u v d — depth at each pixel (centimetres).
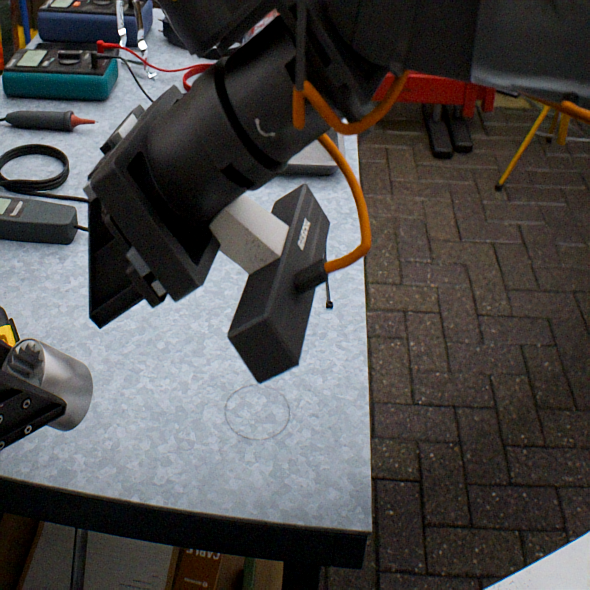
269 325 33.6
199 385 64.0
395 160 252.4
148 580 97.5
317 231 42.5
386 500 138.7
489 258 203.3
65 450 58.0
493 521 131.5
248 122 34.9
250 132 35.0
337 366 65.1
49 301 74.4
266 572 99.9
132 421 60.7
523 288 190.8
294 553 52.5
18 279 77.5
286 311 35.2
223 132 35.3
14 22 147.3
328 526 50.9
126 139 38.7
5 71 114.3
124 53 124.1
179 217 37.7
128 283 42.5
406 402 160.9
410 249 209.6
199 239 39.5
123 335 69.9
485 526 130.9
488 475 141.2
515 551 125.2
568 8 25.9
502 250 205.7
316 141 99.7
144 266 36.7
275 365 34.1
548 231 211.5
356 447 57.1
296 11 34.7
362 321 70.0
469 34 28.9
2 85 119.6
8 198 86.2
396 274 200.3
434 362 170.8
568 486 136.2
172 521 53.6
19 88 114.2
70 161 98.5
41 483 55.2
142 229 35.8
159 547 102.2
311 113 34.0
